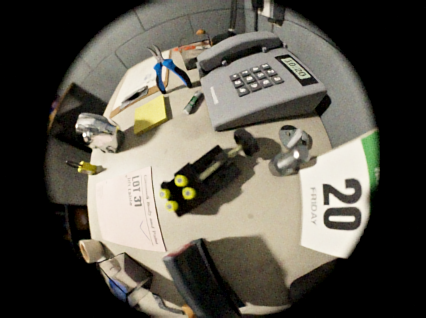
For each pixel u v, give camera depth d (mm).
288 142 151
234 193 148
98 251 120
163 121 199
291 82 119
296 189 134
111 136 167
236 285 103
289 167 108
